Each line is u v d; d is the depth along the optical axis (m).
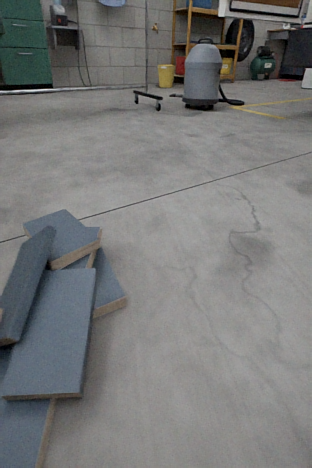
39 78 2.931
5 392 0.333
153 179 1.024
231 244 0.680
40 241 0.444
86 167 1.117
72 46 3.517
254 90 3.781
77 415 0.352
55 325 0.387
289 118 2.100
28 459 0.295
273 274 0.589
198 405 0.365
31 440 0.310
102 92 3.238
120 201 0.866
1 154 1.232
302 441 0.333
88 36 3.571
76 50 3.562
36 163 1.144
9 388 0.335
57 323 0.389
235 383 0.391
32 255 0.440
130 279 0.567
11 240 0.676
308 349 0.438
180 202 0.869
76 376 0.340
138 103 2.583
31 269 0.412
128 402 0.367
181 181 1.014
